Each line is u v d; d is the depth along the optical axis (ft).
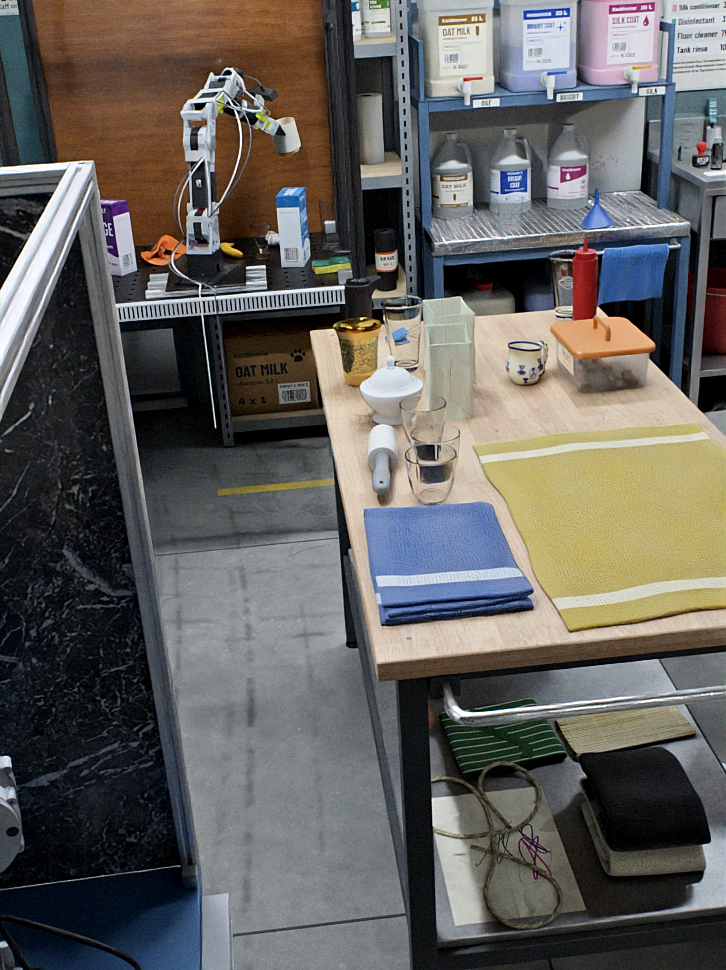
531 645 5.015
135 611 3.925
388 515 6.027
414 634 5.141
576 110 14.237
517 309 15.420
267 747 8.951
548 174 14.022
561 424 7.154
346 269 10.976
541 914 6.037
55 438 3.629
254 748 8.949
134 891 4.306
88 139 12.230
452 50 12.871
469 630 5.145
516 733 7.333
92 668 3.998
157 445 14.371
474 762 7.088
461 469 6.650
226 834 8.113
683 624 5.095
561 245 13.065
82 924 4.175
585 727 7.362
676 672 9.535
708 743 7.284
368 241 14.828
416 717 5.225
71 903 4.269
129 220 11.587
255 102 11.692
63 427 3.617
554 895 6.149
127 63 11.950
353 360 7.843
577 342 7.615
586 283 8.570
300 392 14.173
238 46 11.983
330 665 9.896
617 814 6.170
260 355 13.921
